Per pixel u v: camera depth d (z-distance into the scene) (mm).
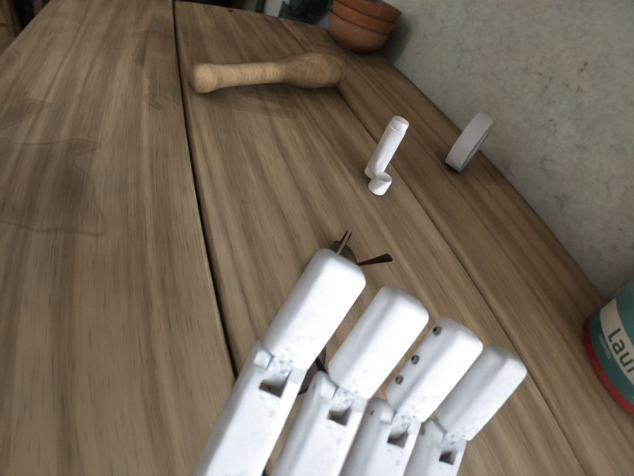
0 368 125
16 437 112
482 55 488
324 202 285
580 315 308
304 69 384
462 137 369
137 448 130
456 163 389
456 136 497
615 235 342
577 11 349
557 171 404
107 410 135
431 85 585
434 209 336
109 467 120
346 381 94
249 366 92
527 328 267
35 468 108
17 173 197
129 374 150
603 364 254
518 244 351
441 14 547
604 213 353
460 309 255
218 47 437
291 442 92
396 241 283
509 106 458
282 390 92
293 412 166
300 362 92
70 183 209
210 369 167
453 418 101
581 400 232
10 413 116
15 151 208
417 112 506
